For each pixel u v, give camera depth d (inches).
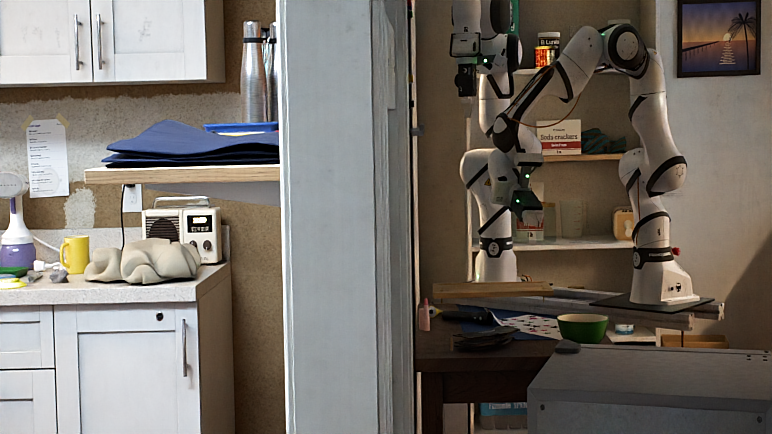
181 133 82.84
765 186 219.49
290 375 62.03
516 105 137.08
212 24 147.14
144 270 134.70
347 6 60.43
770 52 217.82
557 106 219.00
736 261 220.60
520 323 140.45
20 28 143.54
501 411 210.35
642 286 139.77
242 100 115.53
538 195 215.65
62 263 146.10
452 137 220.83
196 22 142.45
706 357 98.24
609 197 219.81
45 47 143.59
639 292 140.00
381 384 61.89
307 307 61.55
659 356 99.09
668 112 219.17
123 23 143.07
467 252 209.73
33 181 157.49
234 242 157.22
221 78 152.80
